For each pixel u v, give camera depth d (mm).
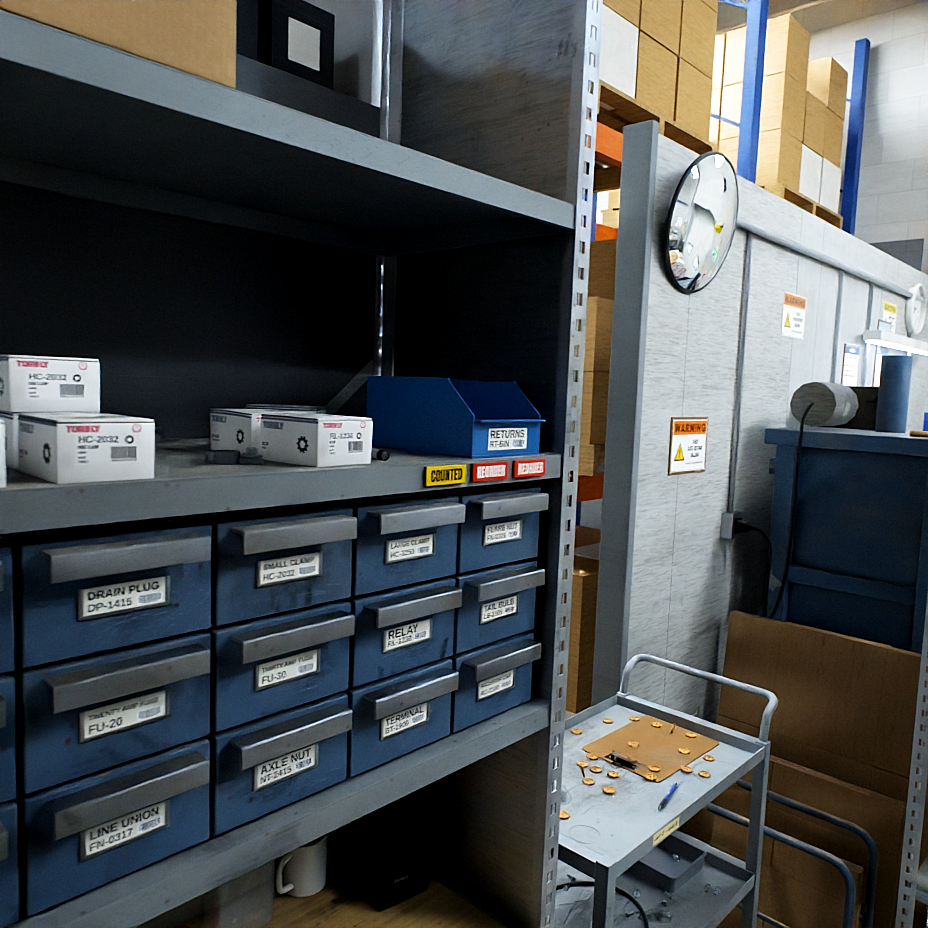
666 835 1612
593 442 3163
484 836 1326
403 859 1359
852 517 2808
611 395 2482
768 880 2410
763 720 2000
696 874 2052
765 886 2414
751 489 3140
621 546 2480
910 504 2676
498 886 1308
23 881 676
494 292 1258
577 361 1152
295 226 1276
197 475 748
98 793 693
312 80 1360
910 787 1960
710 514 2886
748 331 2979
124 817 728
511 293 1233
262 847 823
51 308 1037
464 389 1231
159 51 666
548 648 1208
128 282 1108
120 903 713
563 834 1554
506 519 1104
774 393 3220
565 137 1149
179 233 1156
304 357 1339
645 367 2447
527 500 1094
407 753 1015
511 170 1223
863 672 2620
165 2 666
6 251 992
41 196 1016
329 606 889
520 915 1277
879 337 3826
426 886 1346
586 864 1479
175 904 754
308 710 877
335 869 1401
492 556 1089
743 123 4015
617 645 2507
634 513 2475
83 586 682
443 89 1318
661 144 2393
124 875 746
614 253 3411
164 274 1145
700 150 3642
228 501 755
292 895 1319
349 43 1476
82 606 681
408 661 987
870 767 2583
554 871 1236
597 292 3481
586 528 4321
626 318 2432
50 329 1039
